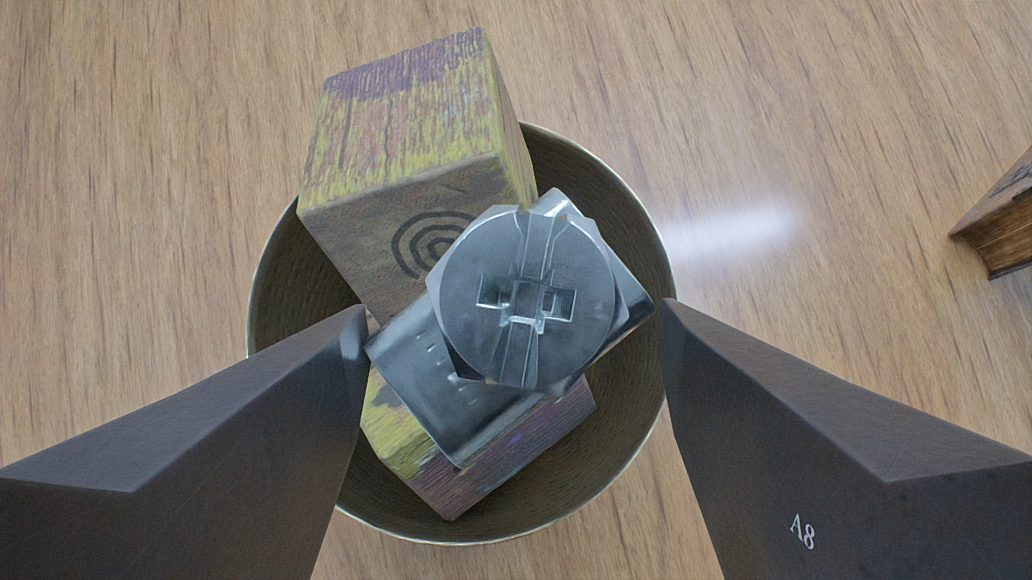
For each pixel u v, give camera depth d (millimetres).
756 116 420
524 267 77
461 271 73
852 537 52
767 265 397
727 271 397
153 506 51
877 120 415
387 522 242
